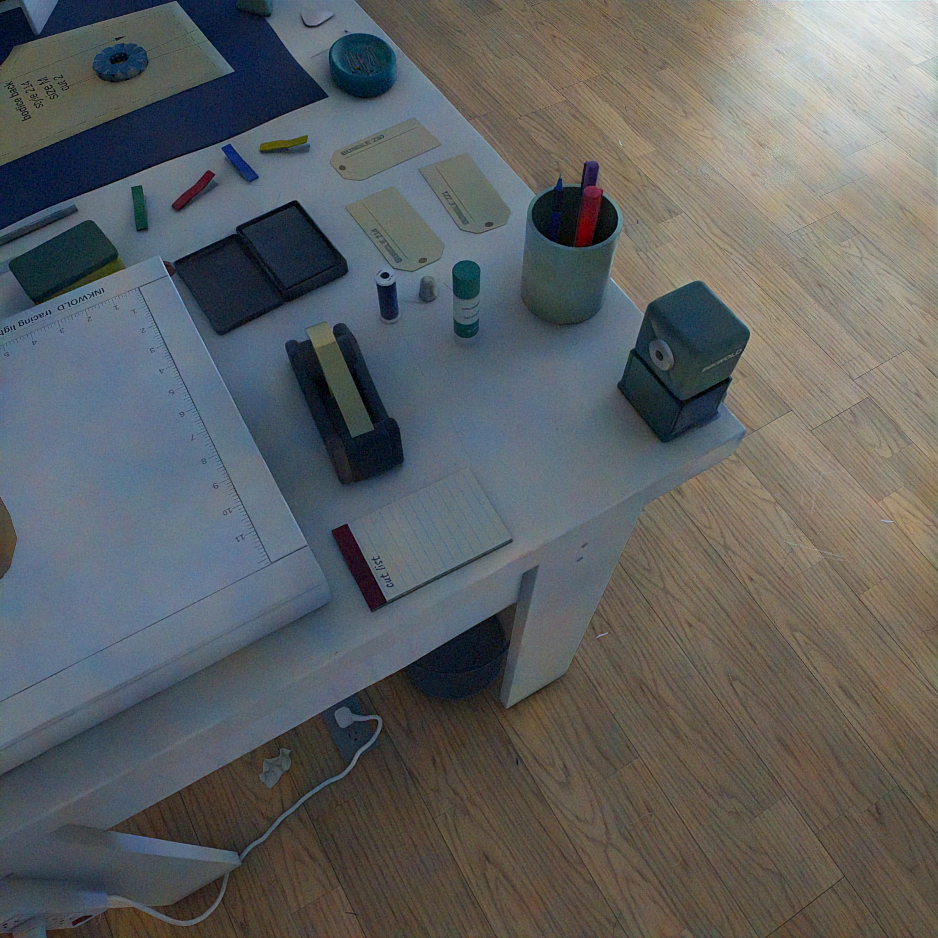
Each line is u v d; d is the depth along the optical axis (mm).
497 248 785
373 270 771
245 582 552
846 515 1649
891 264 2010
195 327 668
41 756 544
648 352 627
